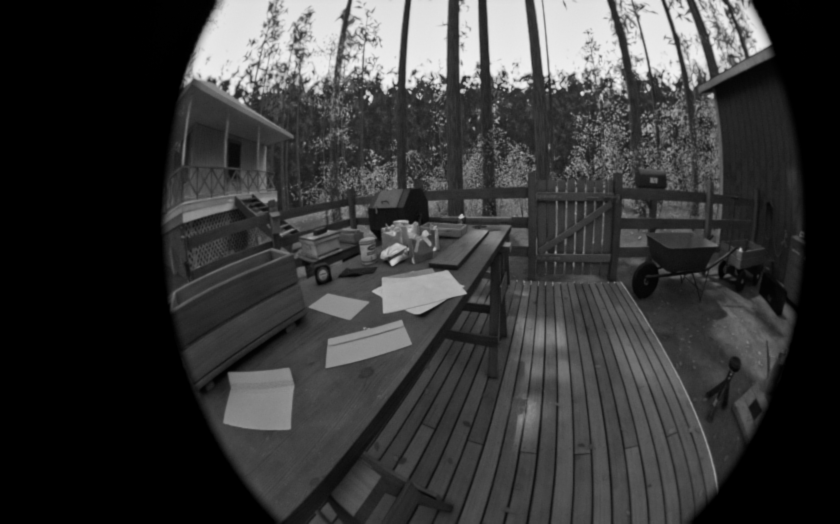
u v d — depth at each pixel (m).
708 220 1.754
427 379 1.228
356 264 0.930
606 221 2.283
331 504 0.119
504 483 0.597
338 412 0.234
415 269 0.881
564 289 2.316
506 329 1.609
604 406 0.881
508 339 1.617
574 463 0.627
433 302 0.620
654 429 0.598
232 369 0.159
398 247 0.989
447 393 1.126
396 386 0.320
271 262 0.355
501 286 1.266
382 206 2.278
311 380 0.275
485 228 1.610
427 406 1.022
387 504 0.432
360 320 0.508
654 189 2.085
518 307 2.084
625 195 2.223
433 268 0.890
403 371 0.358
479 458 0.741
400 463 0.654
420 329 0.495
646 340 1.263
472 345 1.570
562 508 0.427
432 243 1.116
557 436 0.794
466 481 0.611
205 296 0.122
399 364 0.375
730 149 1.957
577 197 2.319
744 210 1.666
